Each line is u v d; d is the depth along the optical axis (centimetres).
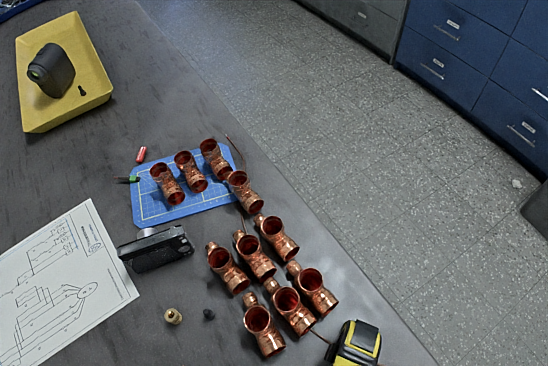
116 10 88.4
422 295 124.3
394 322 39.4
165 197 47.9
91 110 63.7
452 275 127.9
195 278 43.6
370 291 41.6
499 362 108.8
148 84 67.1
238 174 47.2
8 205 51.8
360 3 193.3
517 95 138.0
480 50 143.0
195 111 61.6
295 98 188.9
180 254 44.4
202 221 48.4
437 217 142.5
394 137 169.2
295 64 206.9
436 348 113.4
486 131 168.4
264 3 255.6
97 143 58.4
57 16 90.8
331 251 44.9
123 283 43.5
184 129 59.1
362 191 151.7
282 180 51.8
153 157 55.7
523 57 126.4
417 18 164.2
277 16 242.4
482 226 139.0
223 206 49.7
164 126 59.8
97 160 56.1
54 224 49.2
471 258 131.3
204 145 50.7
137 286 43.3
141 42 76.8
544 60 118.6
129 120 61.3
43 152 58.1
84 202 51.2
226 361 37.9
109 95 62.6
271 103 187.4
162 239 40.6
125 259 39.8
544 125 133.1
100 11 89.1
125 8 88.6
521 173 153.7
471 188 150.0
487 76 146.9
